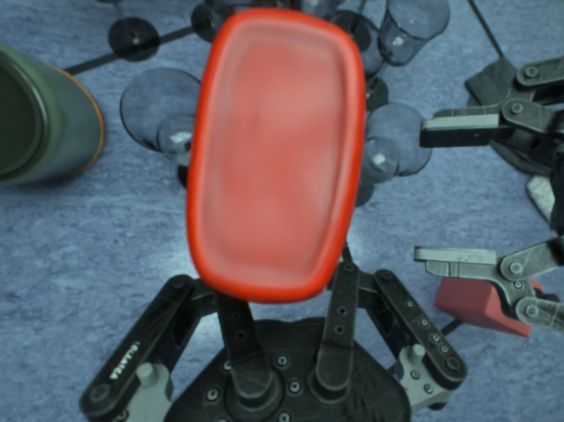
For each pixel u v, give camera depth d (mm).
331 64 80
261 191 81
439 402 120
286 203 82
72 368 404
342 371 101
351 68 80
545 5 668
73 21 461
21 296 403
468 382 517
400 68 570
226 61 77
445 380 112
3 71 289
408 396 112
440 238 541
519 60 632
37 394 393
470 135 160
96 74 458
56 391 398
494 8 637
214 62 77
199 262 80
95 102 417
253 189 81
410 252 526
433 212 545
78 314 414
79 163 398
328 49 80
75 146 359
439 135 163
